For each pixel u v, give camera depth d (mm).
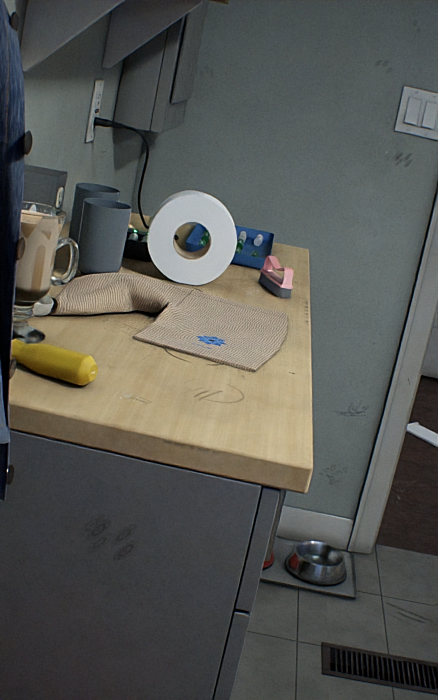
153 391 1027
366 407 2626
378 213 2479
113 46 1757
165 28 1750
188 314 1314
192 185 2503
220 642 980
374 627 2363
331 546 2623
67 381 995
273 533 1487
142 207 2531
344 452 2668
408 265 2509
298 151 2454
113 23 1745
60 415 926
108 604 980
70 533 960
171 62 1952
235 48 2396
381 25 2346
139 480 937
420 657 2264
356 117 2417
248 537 944
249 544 949
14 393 946
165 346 1173
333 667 2203
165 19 1735
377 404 2621
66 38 1216
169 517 945
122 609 980
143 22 1740
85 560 967
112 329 1204
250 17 2371
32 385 976
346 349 2587
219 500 935
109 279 1372
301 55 2386
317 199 2484
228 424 979
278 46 2385
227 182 2493
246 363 1164
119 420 934
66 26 1212
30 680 1017
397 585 2588
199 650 985
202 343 1207
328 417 2644
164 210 1456
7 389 808
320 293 2551
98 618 985
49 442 935
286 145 2453
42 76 1369
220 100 2436
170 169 2497
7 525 965
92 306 1225
